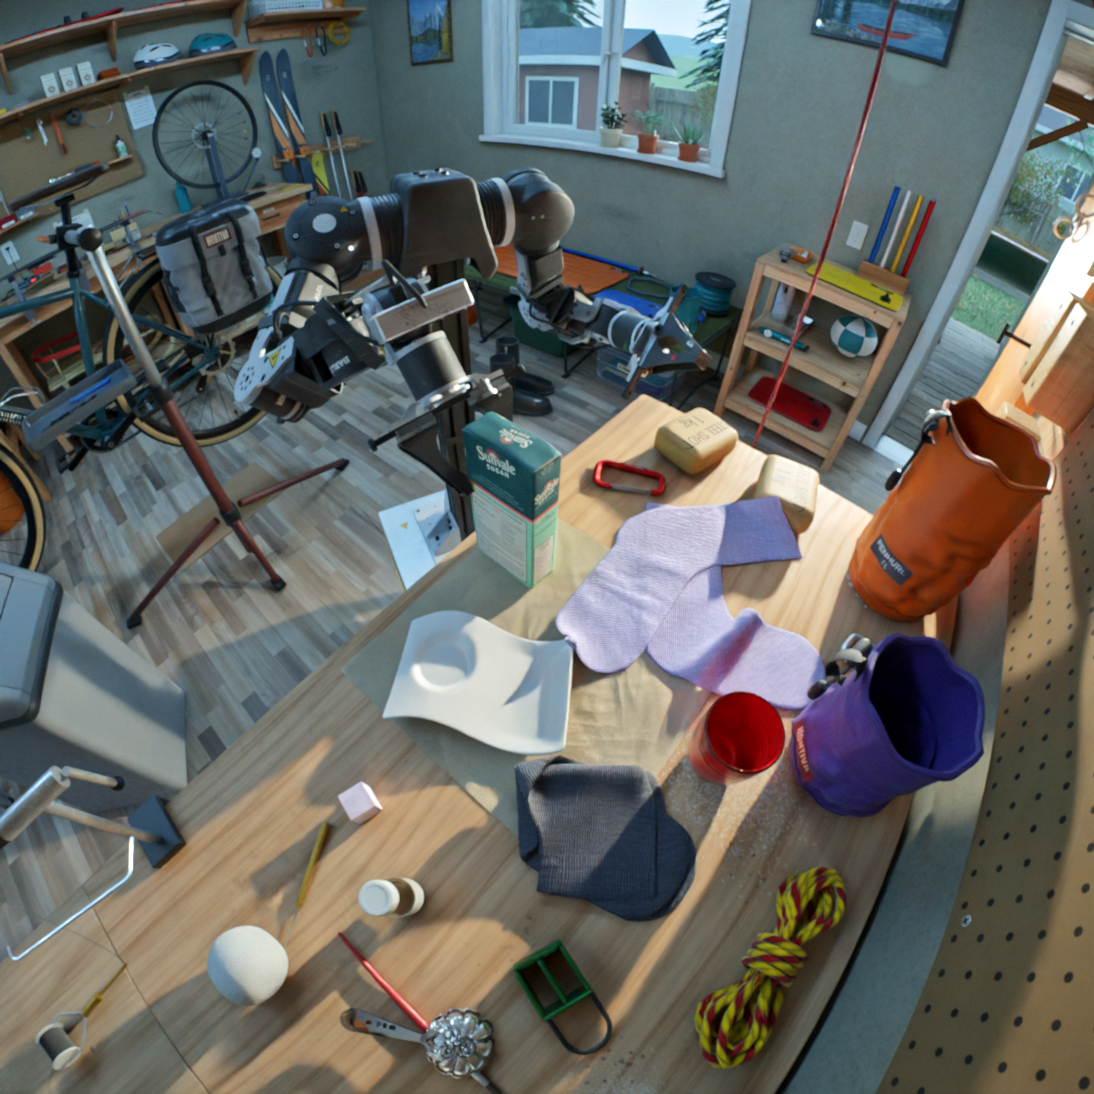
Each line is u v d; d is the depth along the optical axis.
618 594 0.538
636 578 0.550
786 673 0.477
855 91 1.256
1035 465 0.369
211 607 1.530
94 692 0.874
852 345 1.700
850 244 1.682
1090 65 1.313
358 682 0.467
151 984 0.264
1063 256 0.501
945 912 0.254
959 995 0.170
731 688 0.468
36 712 0.666
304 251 0.508
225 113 1.873
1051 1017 0.109
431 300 0.390
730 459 0.694
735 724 0.419
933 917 0.262
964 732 0.302
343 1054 0.257
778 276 1.649
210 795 0.381
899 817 0.376
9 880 0.851
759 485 0.610
